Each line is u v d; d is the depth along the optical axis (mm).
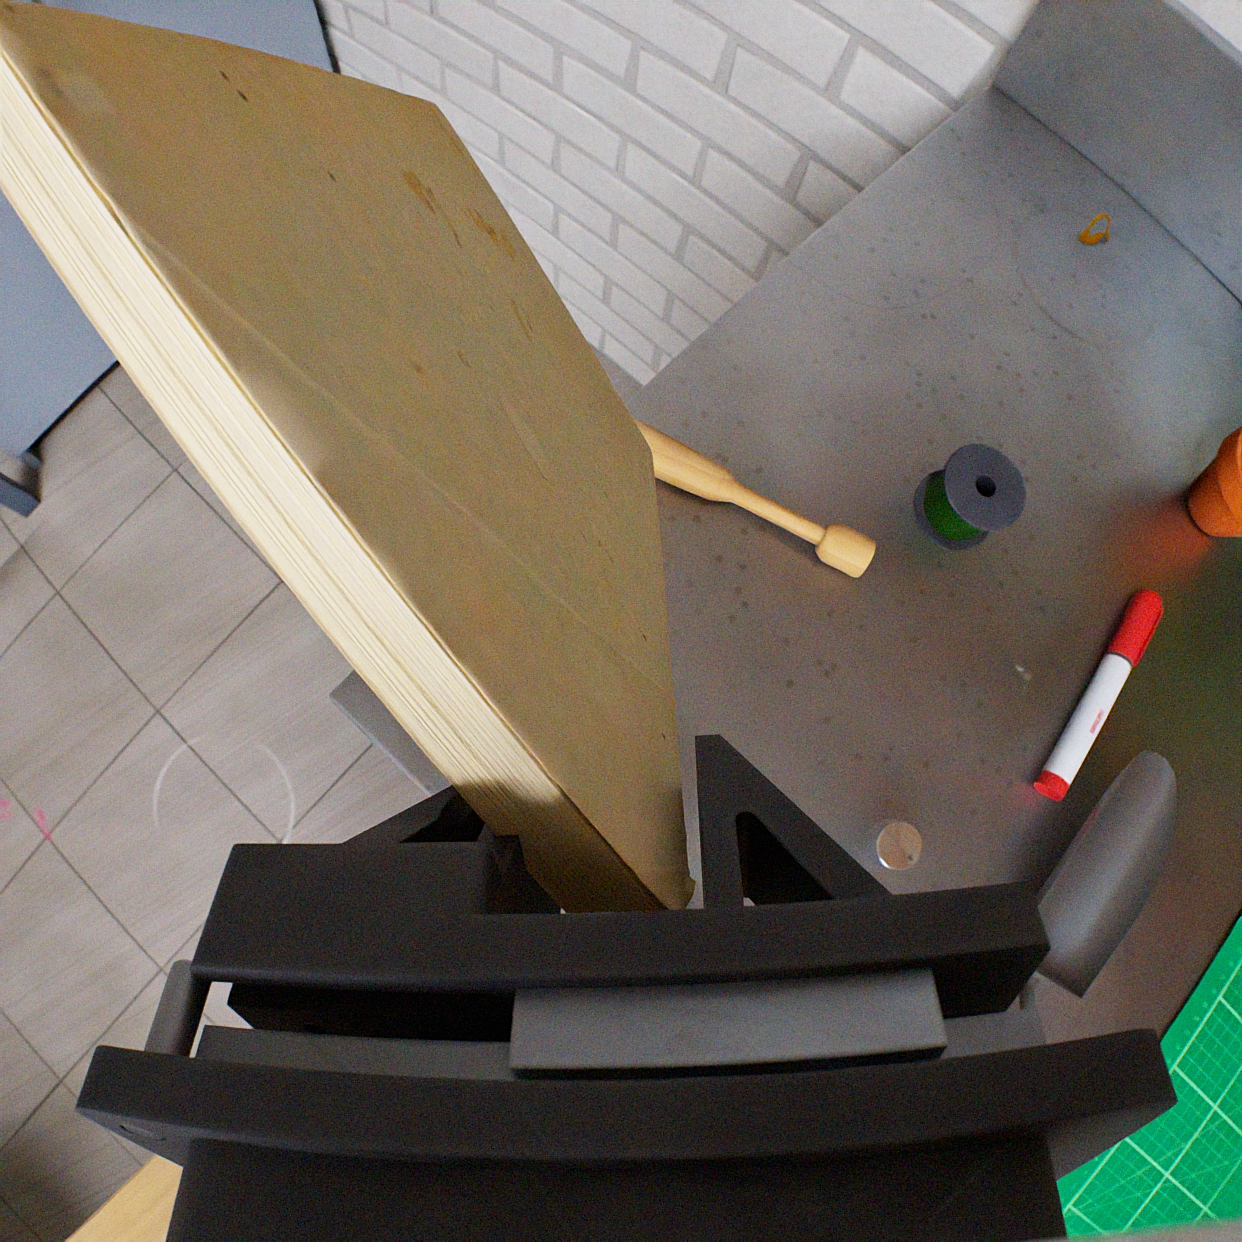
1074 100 449
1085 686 409
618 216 1013
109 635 1244
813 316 437
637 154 876
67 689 1223
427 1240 58
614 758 115
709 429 420
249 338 73
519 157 1049
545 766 93
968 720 402
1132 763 367
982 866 389
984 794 395
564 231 1132
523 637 104
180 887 1183
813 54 596
